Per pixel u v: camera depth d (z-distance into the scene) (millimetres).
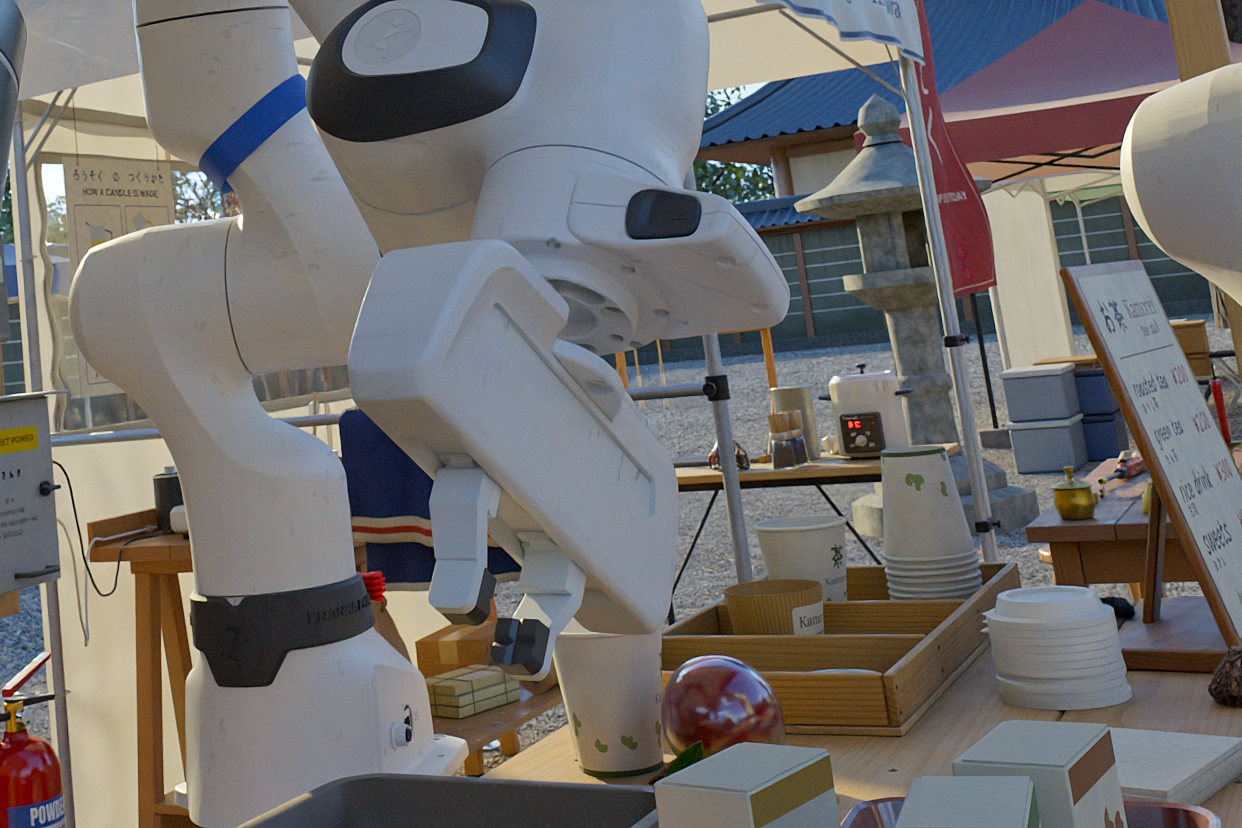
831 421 15413
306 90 799
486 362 625
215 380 1156
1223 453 1401
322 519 1136
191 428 1145
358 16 792
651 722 1130
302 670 1106
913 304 8259
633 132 719
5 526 2955
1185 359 1441
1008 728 652
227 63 1160
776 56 4679
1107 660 1178
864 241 8407
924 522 1510
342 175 806
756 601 1373
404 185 776
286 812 917
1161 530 1351
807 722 1179
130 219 3971
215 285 1154
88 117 3955
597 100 727
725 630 1489
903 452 1532
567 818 900
